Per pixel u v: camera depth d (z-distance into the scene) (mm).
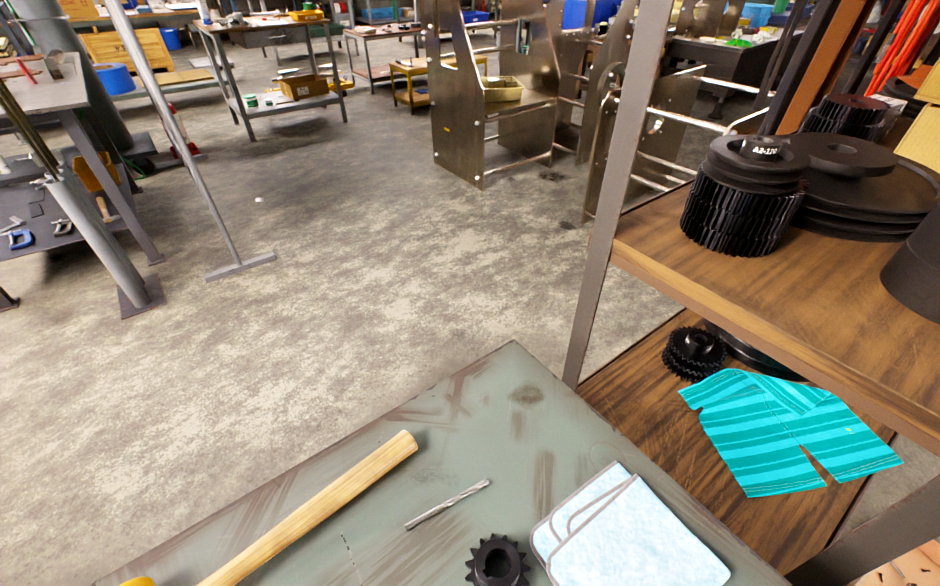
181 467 1400
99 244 1756
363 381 1676
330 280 2167
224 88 3753
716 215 588
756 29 4311
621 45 2884
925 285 501
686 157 3424
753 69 4080
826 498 804
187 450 1446
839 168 650
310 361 1753
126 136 3027
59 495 1327
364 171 3178
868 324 500
